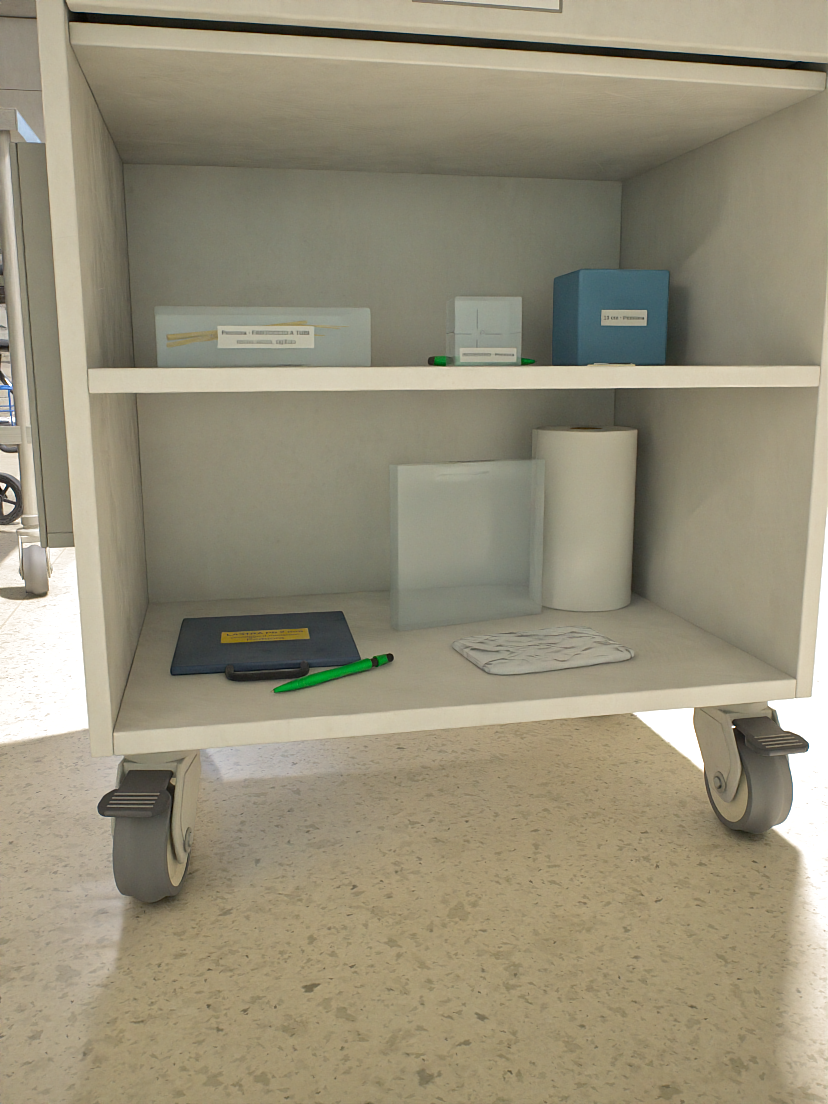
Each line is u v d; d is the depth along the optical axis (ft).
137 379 2.277
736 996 2.164
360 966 2.283
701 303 3.277
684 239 3.373
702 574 3.356
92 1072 1.937
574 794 3.200
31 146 2.221
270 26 2.317
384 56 2.314
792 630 2.836
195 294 3.592
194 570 3.790
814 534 2.742
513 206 3.776
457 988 2.200
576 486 3.518
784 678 2.828
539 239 3.823
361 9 2.215
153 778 2.493
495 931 2.423
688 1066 1.947
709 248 3.207
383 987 2.205
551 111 2.778
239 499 3.774
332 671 2.821
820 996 2.161
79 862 2.769
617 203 3.861
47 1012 2.120
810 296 2.677
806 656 2.815
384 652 3.107
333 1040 2.030
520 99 2.651
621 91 2.575
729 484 3.151
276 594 3.878
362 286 3.714
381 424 3.834
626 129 2.991
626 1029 2.059
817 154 2.615
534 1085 1.899
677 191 3.406
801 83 2.544
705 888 2.617
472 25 2.273
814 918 2.469
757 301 2.939
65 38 2.111
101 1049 2.003
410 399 3.839
